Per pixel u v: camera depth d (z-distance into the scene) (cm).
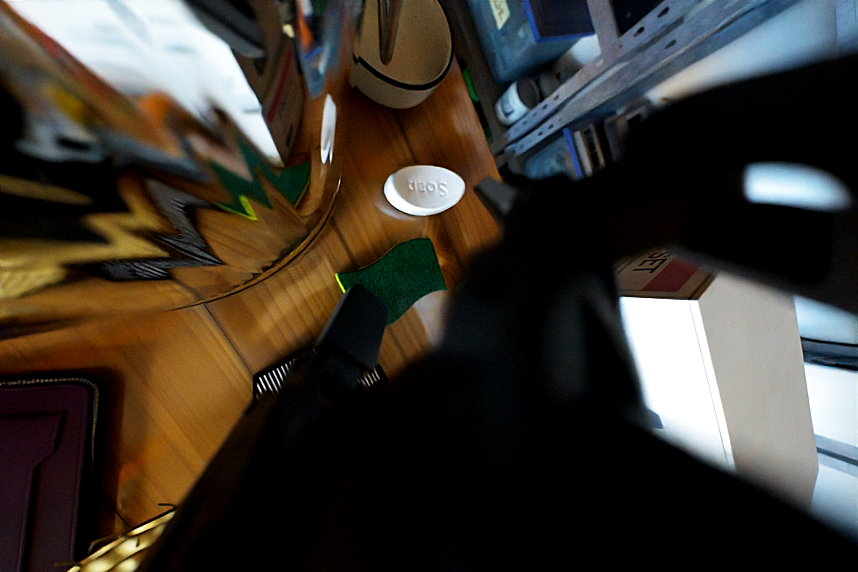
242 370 21.0
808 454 19.0
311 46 5.0
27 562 15.1
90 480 16.3
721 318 11.8
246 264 12.2
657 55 47.6
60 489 15.7
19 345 15.9
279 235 12.1
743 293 13.1
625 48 50.7
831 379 73.7
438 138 29.3
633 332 13.7
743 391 13.0
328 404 5.7
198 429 19.7
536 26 64.5
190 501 5.2
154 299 9.4
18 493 15.0
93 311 7.4
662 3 44.2
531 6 63.7
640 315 13.0
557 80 82.0
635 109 79.8
